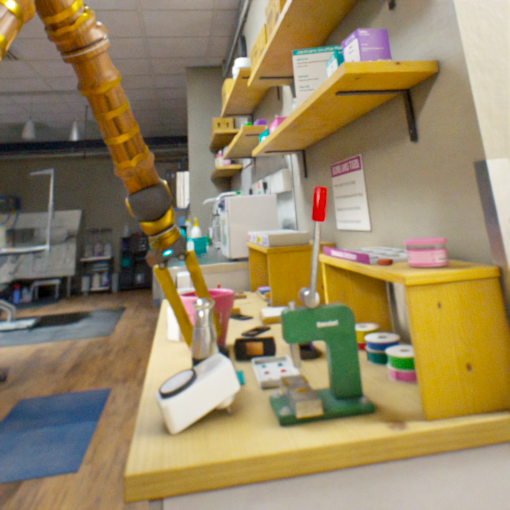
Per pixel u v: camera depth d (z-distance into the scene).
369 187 1.352
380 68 0.956
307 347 1.096
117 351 4.415
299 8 1.430
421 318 0.760
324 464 0.663
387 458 0.677
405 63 0.967
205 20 4.167
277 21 1.571
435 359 0.744
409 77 1.006
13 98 6.157
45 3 0.853
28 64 4.930
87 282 8.300
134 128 0.996
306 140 1.788
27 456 2.454
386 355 0.990
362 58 1.015
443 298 0.774
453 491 0.683
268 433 0.716
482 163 0.842
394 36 1.179
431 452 0.687
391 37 1.195
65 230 8.777
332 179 1.661
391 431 0.695
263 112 3.028
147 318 5.848
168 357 1.155
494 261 0.815
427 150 1.032
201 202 4.944
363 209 1.384
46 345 4.841
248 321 1.488
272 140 1.730
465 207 0.898
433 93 1.003
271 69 2.011
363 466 0.676
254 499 0.646
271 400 0.807
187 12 3.981
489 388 0.743
